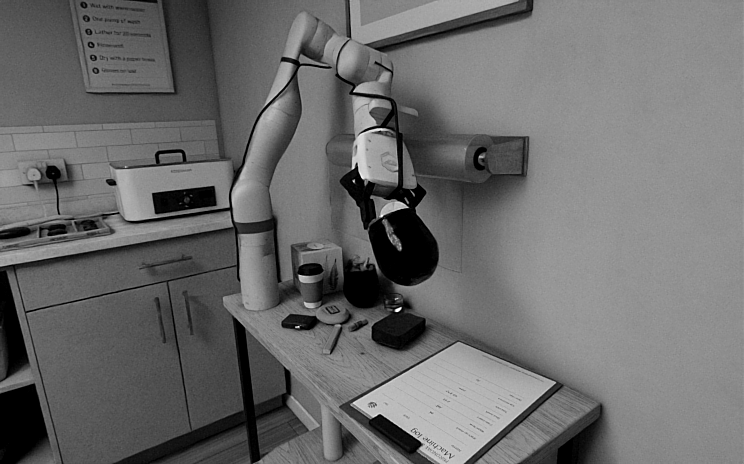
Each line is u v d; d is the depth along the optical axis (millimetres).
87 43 1738
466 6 804
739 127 527
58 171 1714
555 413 700
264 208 1080
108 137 1840
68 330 1399
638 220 639
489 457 616
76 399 1447
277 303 1162
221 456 1700
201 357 1666
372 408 724
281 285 1301
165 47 1892
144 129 1911
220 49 1933
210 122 2062
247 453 1710
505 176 816
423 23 899
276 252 1809
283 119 1057
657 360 651
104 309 1447
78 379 1440
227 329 1705
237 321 1226
